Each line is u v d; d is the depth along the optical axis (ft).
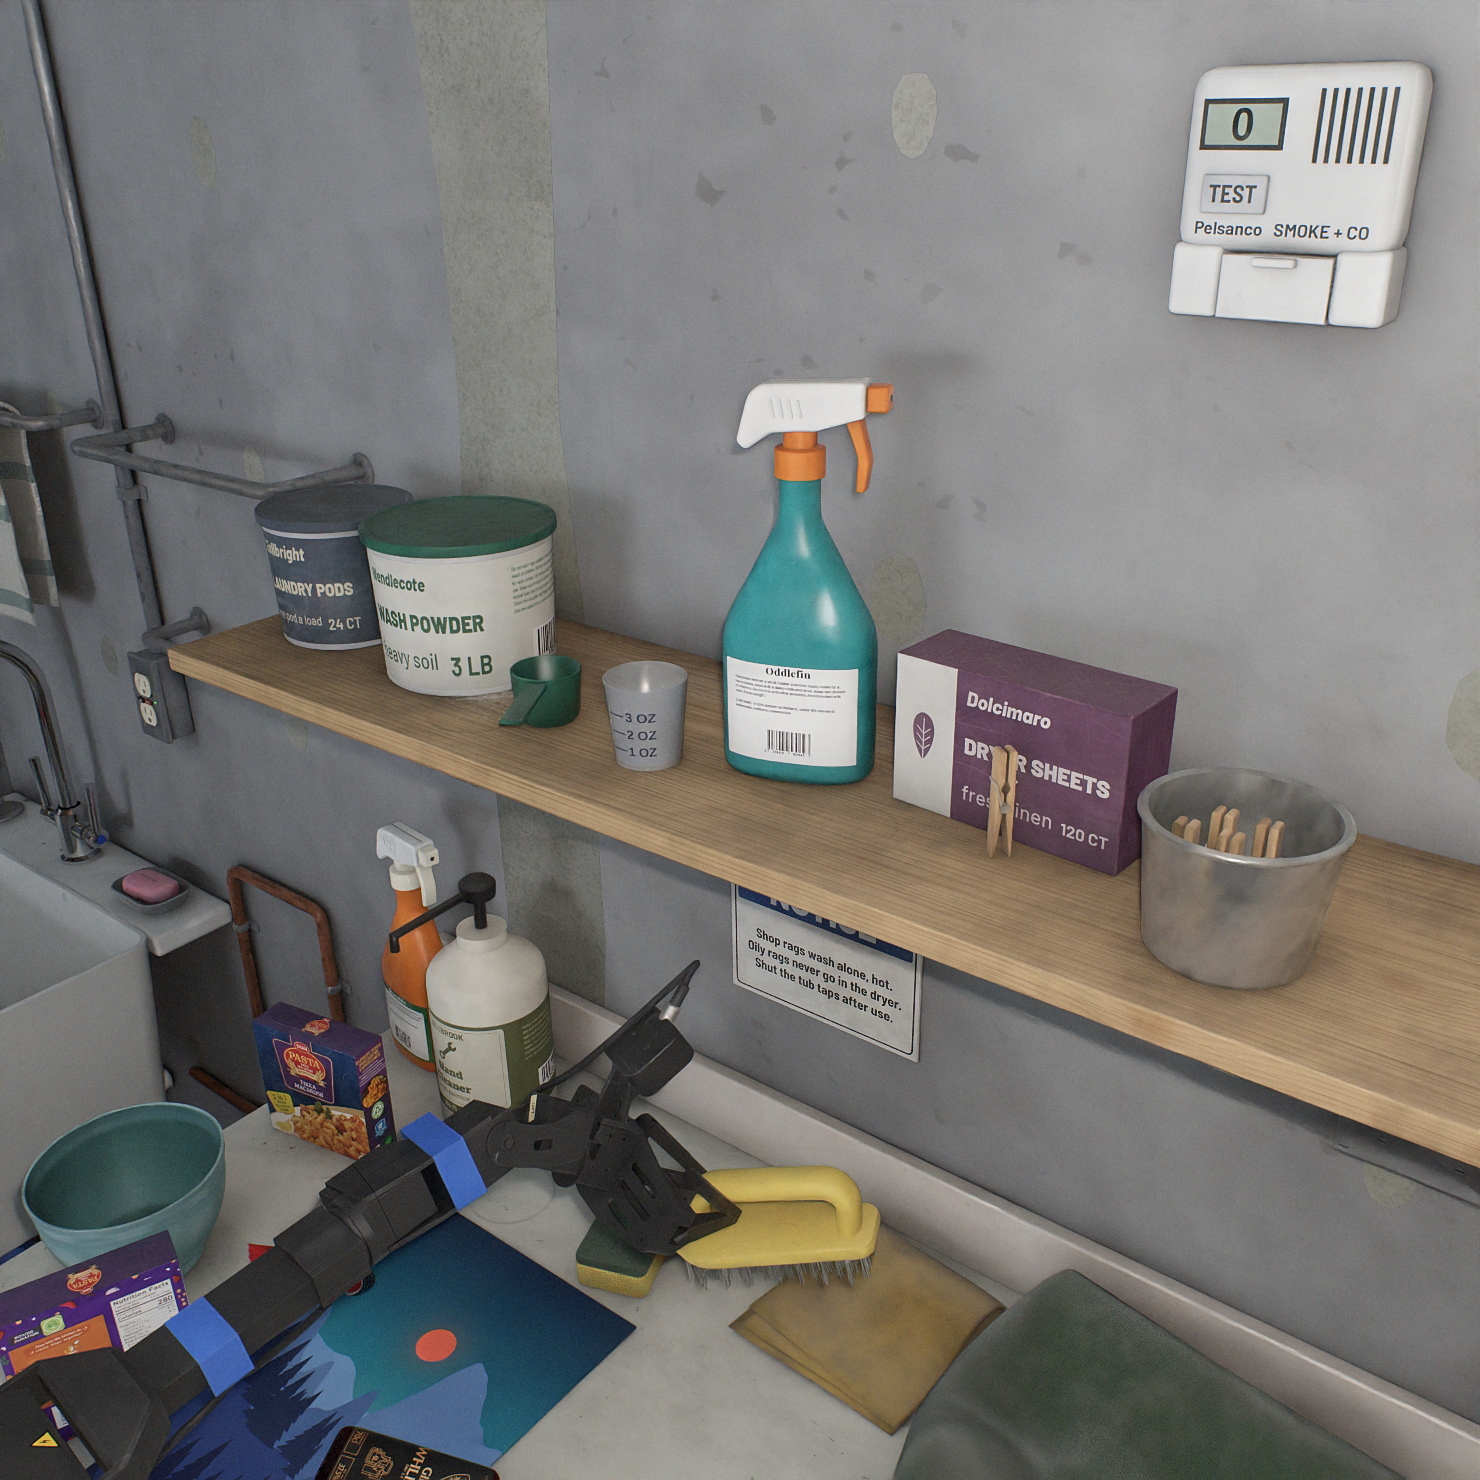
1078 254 2.853
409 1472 3.257
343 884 5.521
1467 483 2.553
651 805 3.058
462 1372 3.676
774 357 3.401
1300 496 2.744
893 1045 3.935
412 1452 3.303
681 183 3.395
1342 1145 3.019
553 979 4.854
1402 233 2.416
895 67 2.958
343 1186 2.843
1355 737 2.839
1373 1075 2.180
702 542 3.748
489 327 3.965
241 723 5.585
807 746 3.087
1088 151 2.770
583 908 4.614
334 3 3.910
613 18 3.355
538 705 3.412
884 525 3.369
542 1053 4.474
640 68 3.355
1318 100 2.386
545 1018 4.459
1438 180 2.420
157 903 6.060
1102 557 3.047
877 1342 3.718
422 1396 3.610
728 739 3.181
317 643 3.961
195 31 4.319
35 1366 2.515
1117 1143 3.572
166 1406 2.480
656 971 4.492
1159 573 2.979
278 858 5.773
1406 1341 3.245
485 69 3.651
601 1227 4.013
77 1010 5.687
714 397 3.556
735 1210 3.305
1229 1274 3.494
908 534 3.336
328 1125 4.432
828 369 3.317
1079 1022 3.516
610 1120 3.080
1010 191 2.896
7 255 5.471
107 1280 3.435
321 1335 3.794
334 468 4.638
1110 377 2.899
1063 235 2.859
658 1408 3.577
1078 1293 3.519
